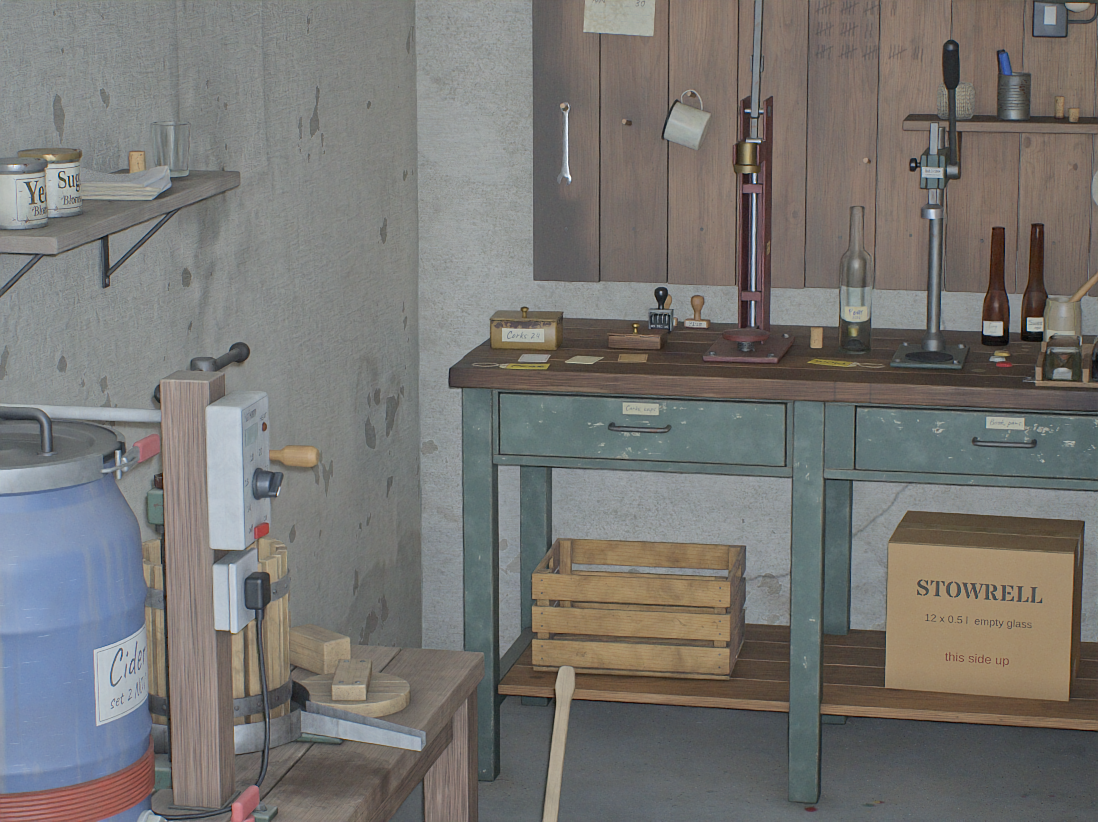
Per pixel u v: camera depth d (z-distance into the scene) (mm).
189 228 4607
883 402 5274
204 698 3310
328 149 5372
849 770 5694
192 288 4633
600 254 5940
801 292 5905
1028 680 5495
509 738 5903
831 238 5831
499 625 6193
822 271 5849
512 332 5618
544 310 6030
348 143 5506
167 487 3267
